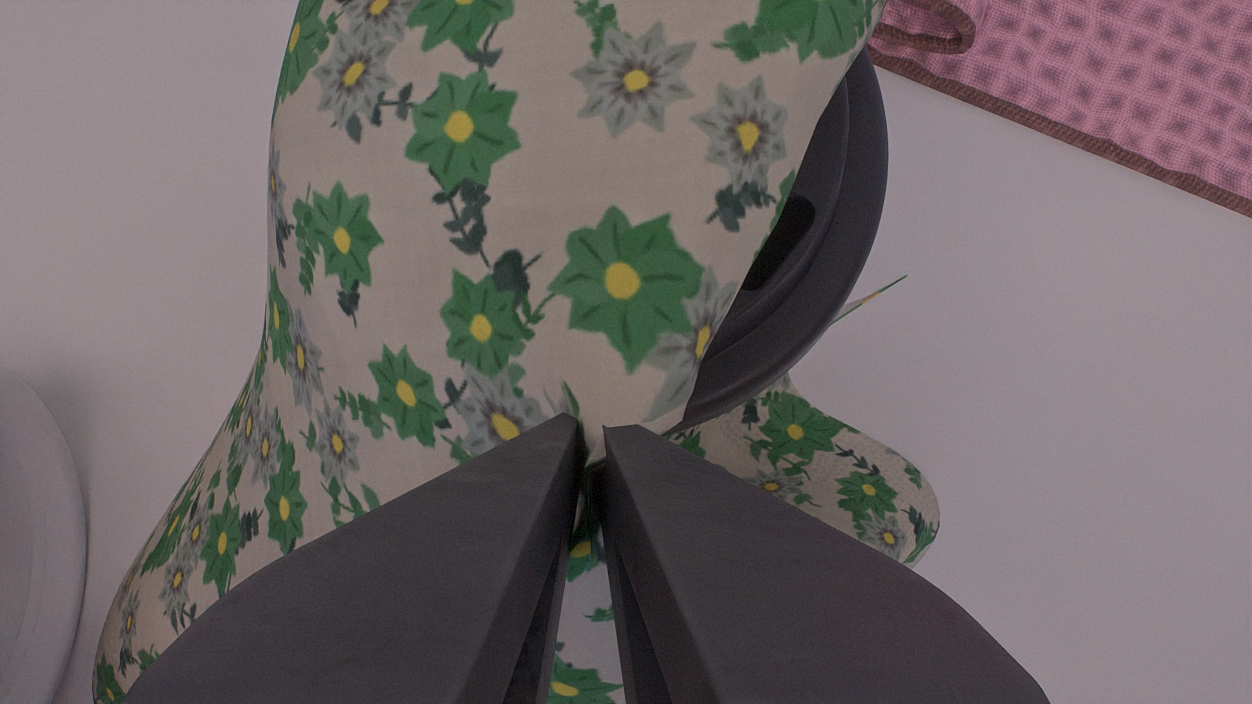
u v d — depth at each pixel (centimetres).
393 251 16.7
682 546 9.8
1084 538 30.0
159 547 25.6
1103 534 30.0
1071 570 29.8
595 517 14.2
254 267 31.4
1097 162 31.9
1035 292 31.2
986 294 31.2
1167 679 29.3
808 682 7.5
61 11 32.8
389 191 16.8
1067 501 30.1
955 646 7.9
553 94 15.7
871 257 31.4
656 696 11.5
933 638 8.0
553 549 12.2
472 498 11.0
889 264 31.4
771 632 8.2
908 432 30.5
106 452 30.4
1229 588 29.7
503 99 16.0
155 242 31.5
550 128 15.6
